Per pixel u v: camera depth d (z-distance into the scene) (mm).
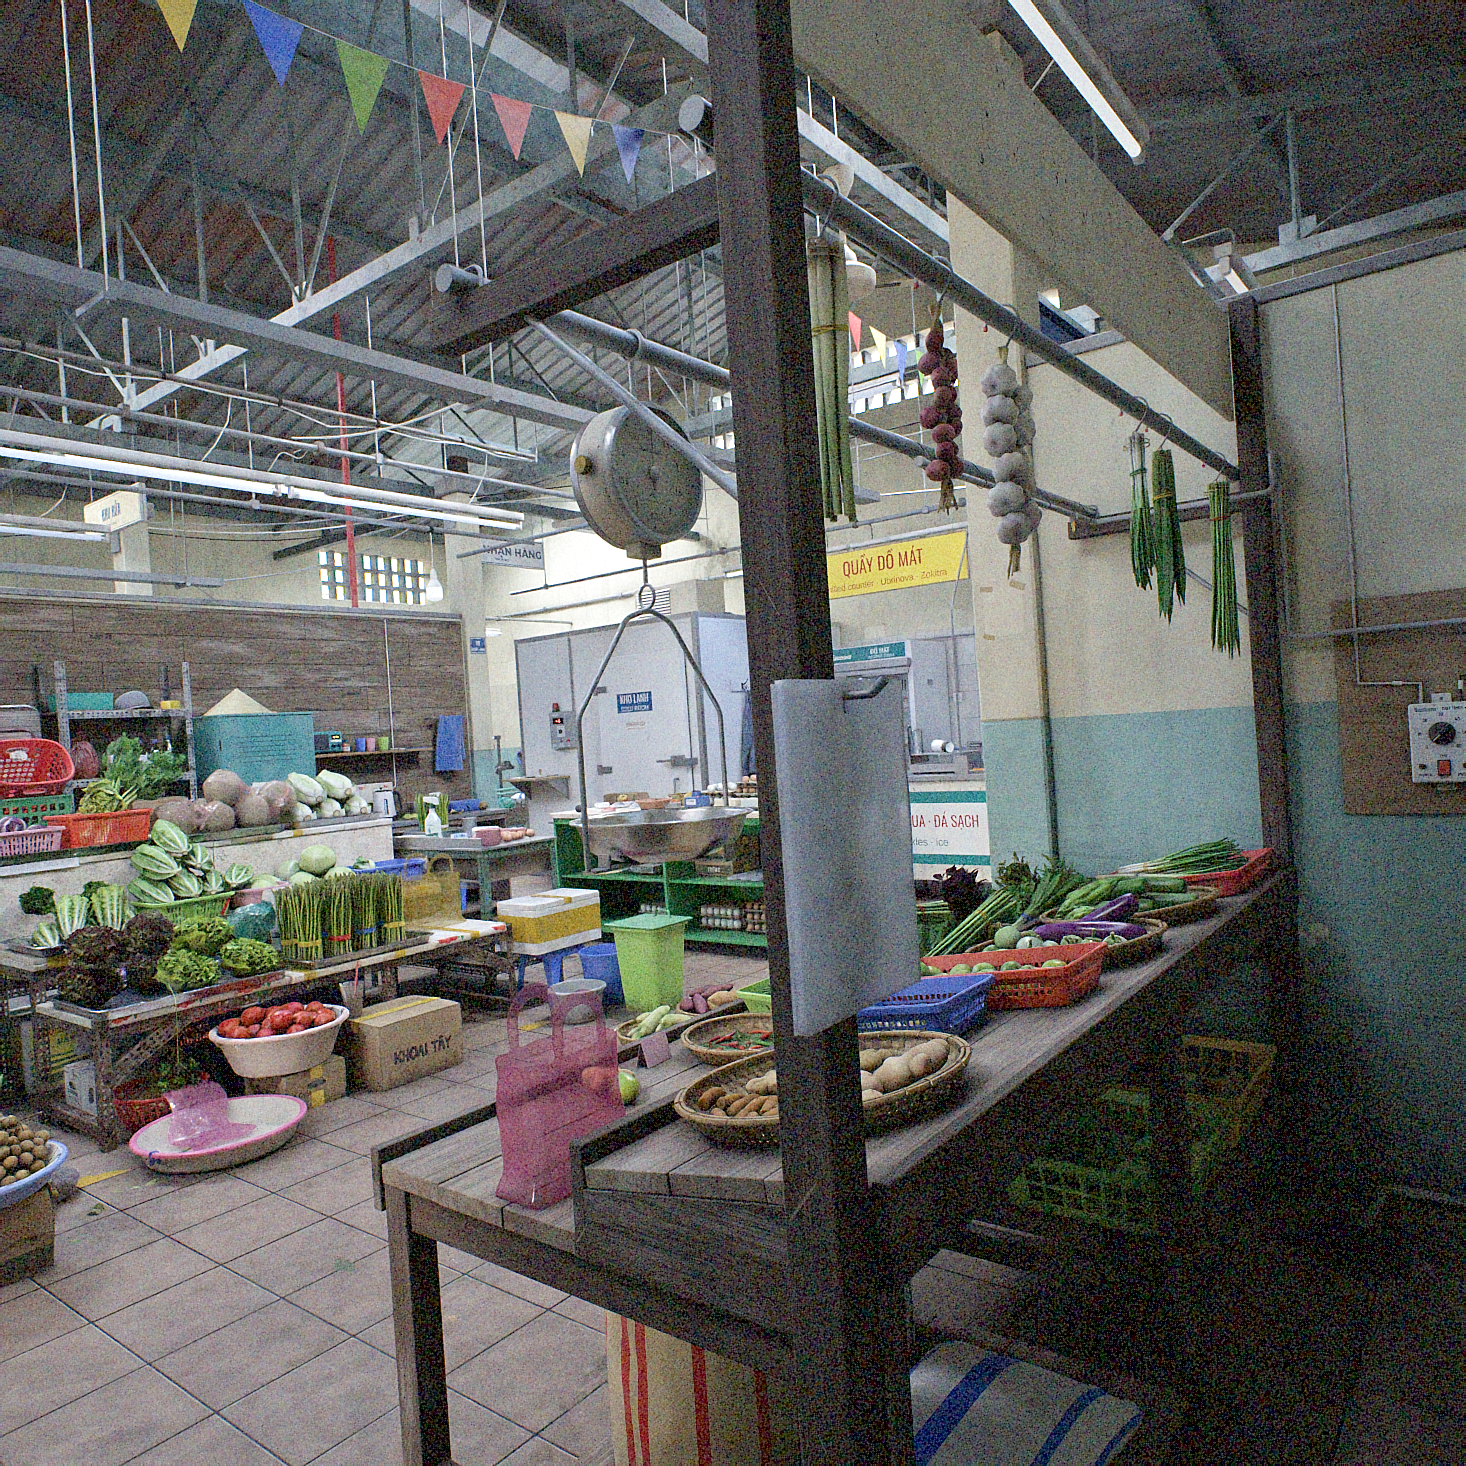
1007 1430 1566
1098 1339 2099
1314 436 2664
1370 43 5265
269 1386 2127
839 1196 949
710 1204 1123
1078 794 3077
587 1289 1269
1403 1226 2460
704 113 974
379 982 5823
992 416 1513
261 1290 2515
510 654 13675
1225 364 2645
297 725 6586
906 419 10015
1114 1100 2398
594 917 5254
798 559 949
